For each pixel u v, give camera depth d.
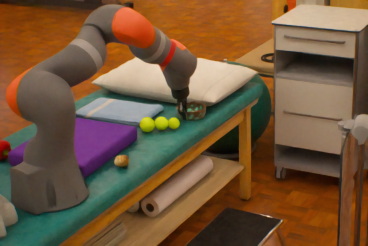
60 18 7.586
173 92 3.153
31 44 6.732
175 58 2.946
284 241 3.286
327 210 3.789
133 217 3.360
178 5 7.980
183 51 2.979
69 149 2.544
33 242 2.366
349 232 2.847
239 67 3.649
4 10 7.967
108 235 3.105
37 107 2.428
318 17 3.843
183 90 3.141
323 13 3.917
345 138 2.491
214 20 7.358
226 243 3.079
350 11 3.942
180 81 3.088
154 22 7.344
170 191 3.410
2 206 2.449
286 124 3.953
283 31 3.776
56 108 2.432
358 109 3.836
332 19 3.799
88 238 2.710
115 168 2.846
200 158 3.693
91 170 2.793
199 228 3.656
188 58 2.994
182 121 3.268
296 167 4.017
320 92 3.801
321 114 3.842
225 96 3.447
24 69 6.061
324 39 3.693
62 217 2.509
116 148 2.939
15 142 3.101
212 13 7.620
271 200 3.902
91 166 2.789
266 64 4.575
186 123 3.247
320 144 3.904
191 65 3.016
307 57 4.131
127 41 2.703
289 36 3.745
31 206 2.516
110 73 3.609
